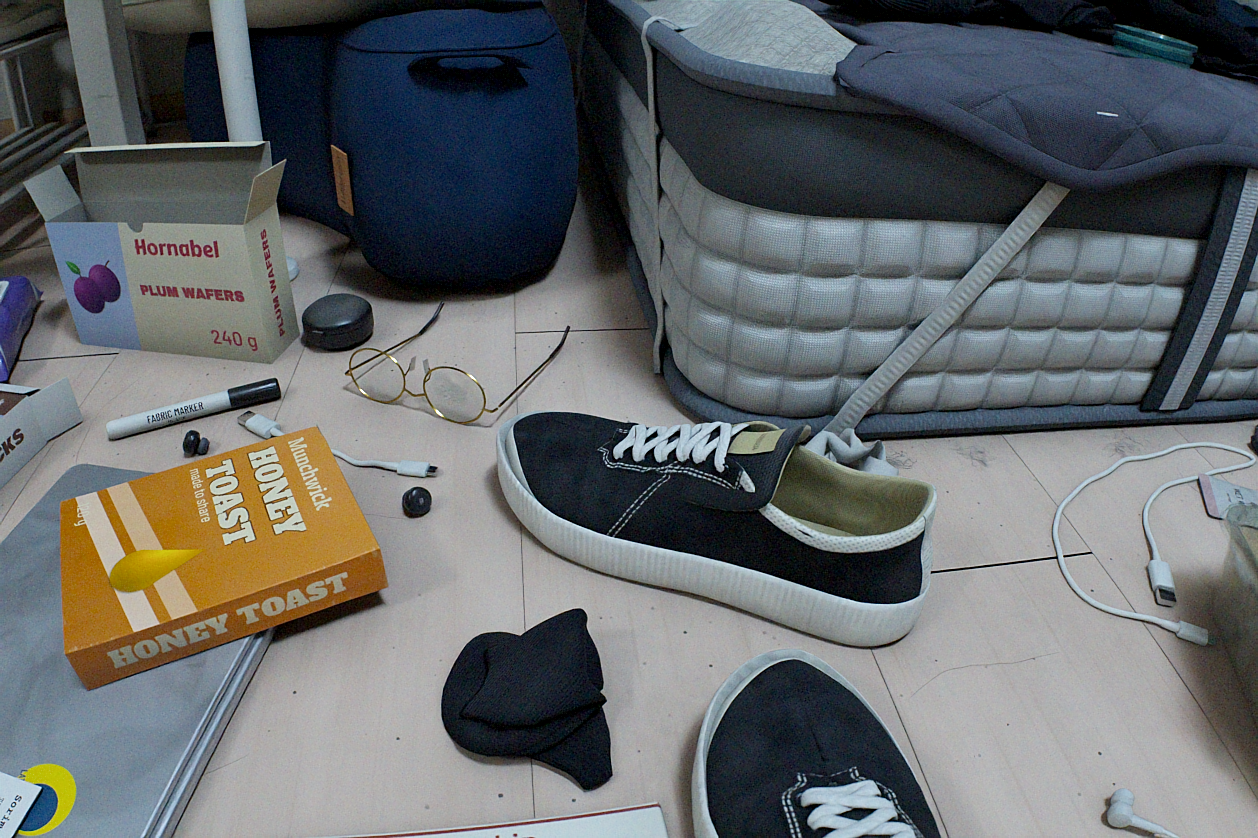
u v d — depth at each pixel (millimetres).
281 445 476
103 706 344
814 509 448
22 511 481
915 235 482
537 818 326
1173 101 457
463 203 659
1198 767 333
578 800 339
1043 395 566
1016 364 544
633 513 431
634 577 448
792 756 300
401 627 420
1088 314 520
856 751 301
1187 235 498
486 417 586
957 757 353
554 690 352
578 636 373
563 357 659
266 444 477
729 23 530
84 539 398
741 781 300
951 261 490
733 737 320
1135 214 482
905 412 565
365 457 543
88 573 378
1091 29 703
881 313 506
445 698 377
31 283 717
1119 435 582
